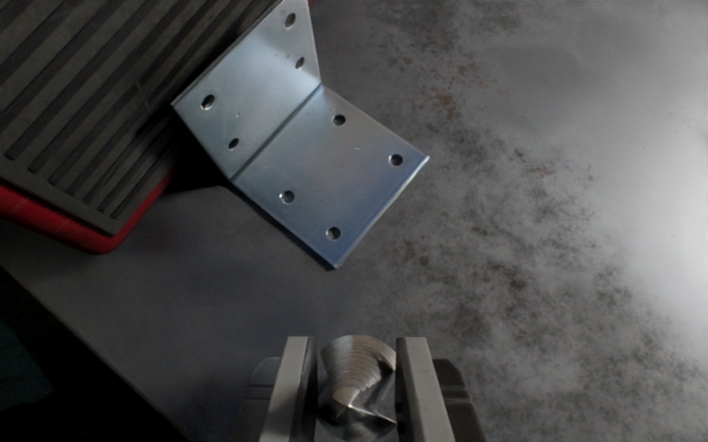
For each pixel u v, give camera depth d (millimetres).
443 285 170
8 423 409
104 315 175
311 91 195
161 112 148
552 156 183
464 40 203
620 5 204
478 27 205
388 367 108
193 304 174
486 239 174
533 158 183
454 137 189
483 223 176
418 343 103
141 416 684
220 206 186
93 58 116
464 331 164
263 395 92
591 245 171
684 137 182
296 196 183
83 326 174
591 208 175
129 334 172
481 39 203
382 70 201
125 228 169
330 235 179
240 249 180
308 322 169
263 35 146
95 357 472
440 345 163
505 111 191
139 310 175
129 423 659
